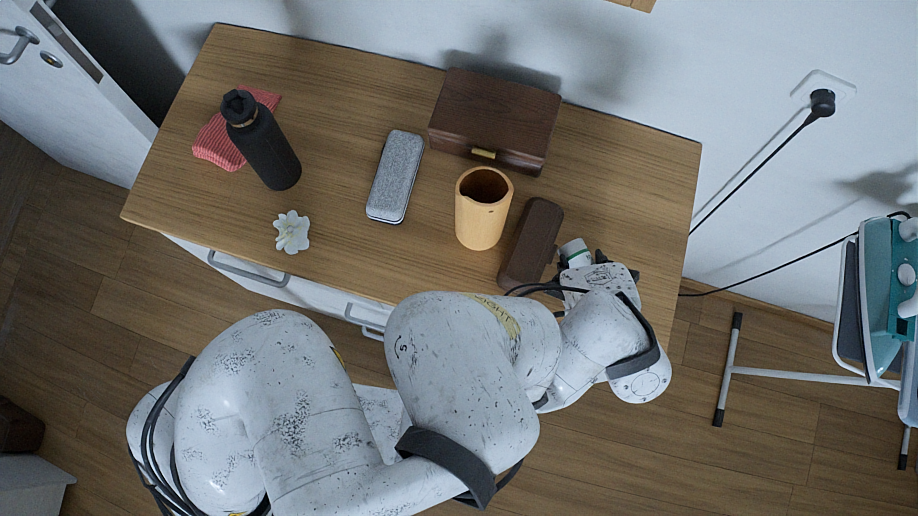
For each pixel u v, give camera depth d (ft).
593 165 3.187
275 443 1.139
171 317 5.591
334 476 1.100
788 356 5.479
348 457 1.140
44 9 2.417
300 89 3.322
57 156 5.627
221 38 3.438
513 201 3.126
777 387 5.393
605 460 5.228
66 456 5.168
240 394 1.221
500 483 1.332
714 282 5.401
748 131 2.966
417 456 1.167
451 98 3.021
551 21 2.672
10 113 4.437
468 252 3.048
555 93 3.036
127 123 3.540
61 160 5.772
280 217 3.044
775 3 2.052
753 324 5.574
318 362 1.247
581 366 1.959
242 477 1.324
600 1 2.431
